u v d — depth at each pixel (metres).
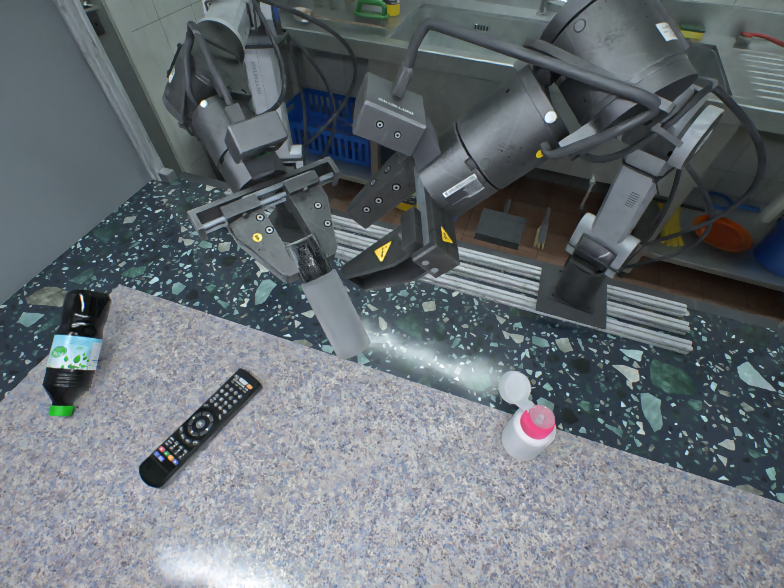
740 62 1.485
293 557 0.519
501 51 0.210
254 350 0.711
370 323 0.751
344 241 0.876
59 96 0.765
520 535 0.538
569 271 0.713
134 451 0.600
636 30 0.200
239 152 0.306
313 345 0.720
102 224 0.912
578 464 0.596
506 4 1.837
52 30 0.724
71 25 0.741
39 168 0.766
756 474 0.591
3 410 0.636
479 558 0.521
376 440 0.615
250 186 0.372
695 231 1.855
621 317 0.761
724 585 0.506
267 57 0.628
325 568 0.512
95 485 0.569
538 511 0.556
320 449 0.605
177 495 0.563
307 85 2.562
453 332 0.741
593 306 0.745
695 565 0.519
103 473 0.580
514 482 0.579
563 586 0.503
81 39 0.756
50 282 0.804
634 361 0.708
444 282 0.793
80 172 0.843
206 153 1.882
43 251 0.815
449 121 1.658
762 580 0.509
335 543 0.529
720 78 1.435
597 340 0.734
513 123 0.236
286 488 0.571
